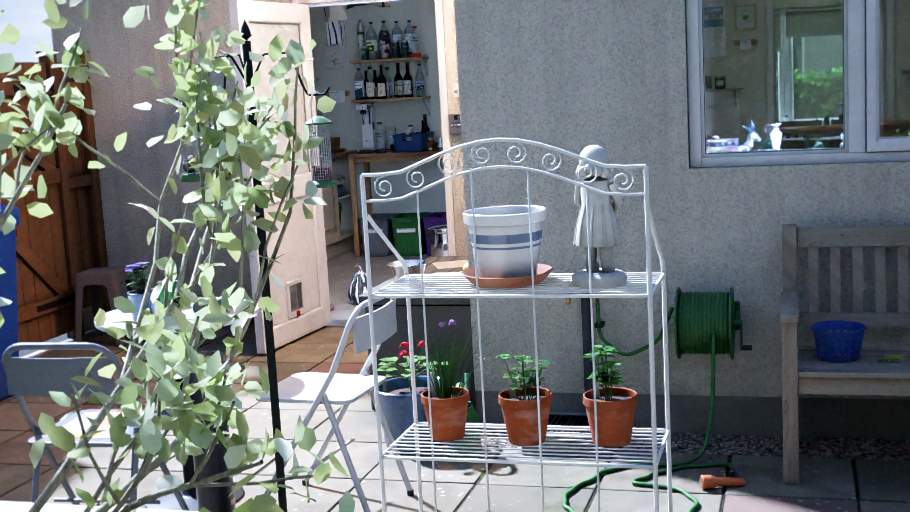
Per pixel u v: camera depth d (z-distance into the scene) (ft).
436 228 30.449
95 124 26.120
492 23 16.499
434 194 35.356
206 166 5.441
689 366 16.503
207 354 14.092
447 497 14.619
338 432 13.642
